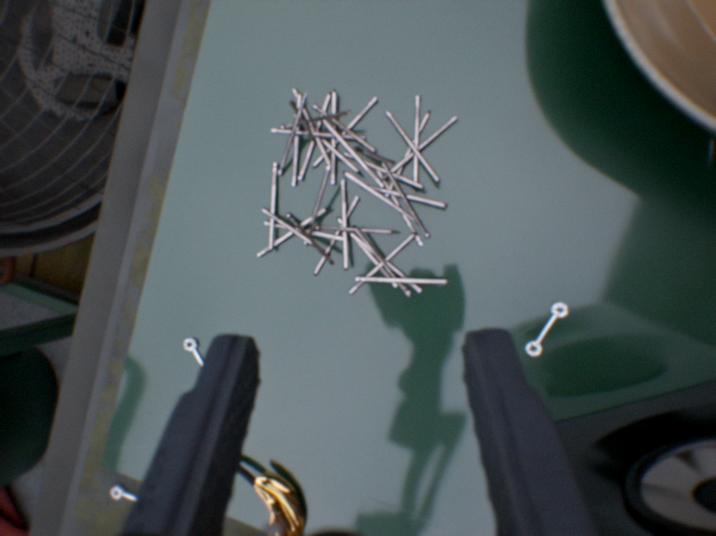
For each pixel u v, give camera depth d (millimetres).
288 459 296
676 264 250
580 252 258
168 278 301
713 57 230
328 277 283
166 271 301
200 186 293
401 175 272
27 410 745
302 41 276
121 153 320
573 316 261
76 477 326
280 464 297
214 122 289
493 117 261
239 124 286
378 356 282
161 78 311
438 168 268
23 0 698
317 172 280
